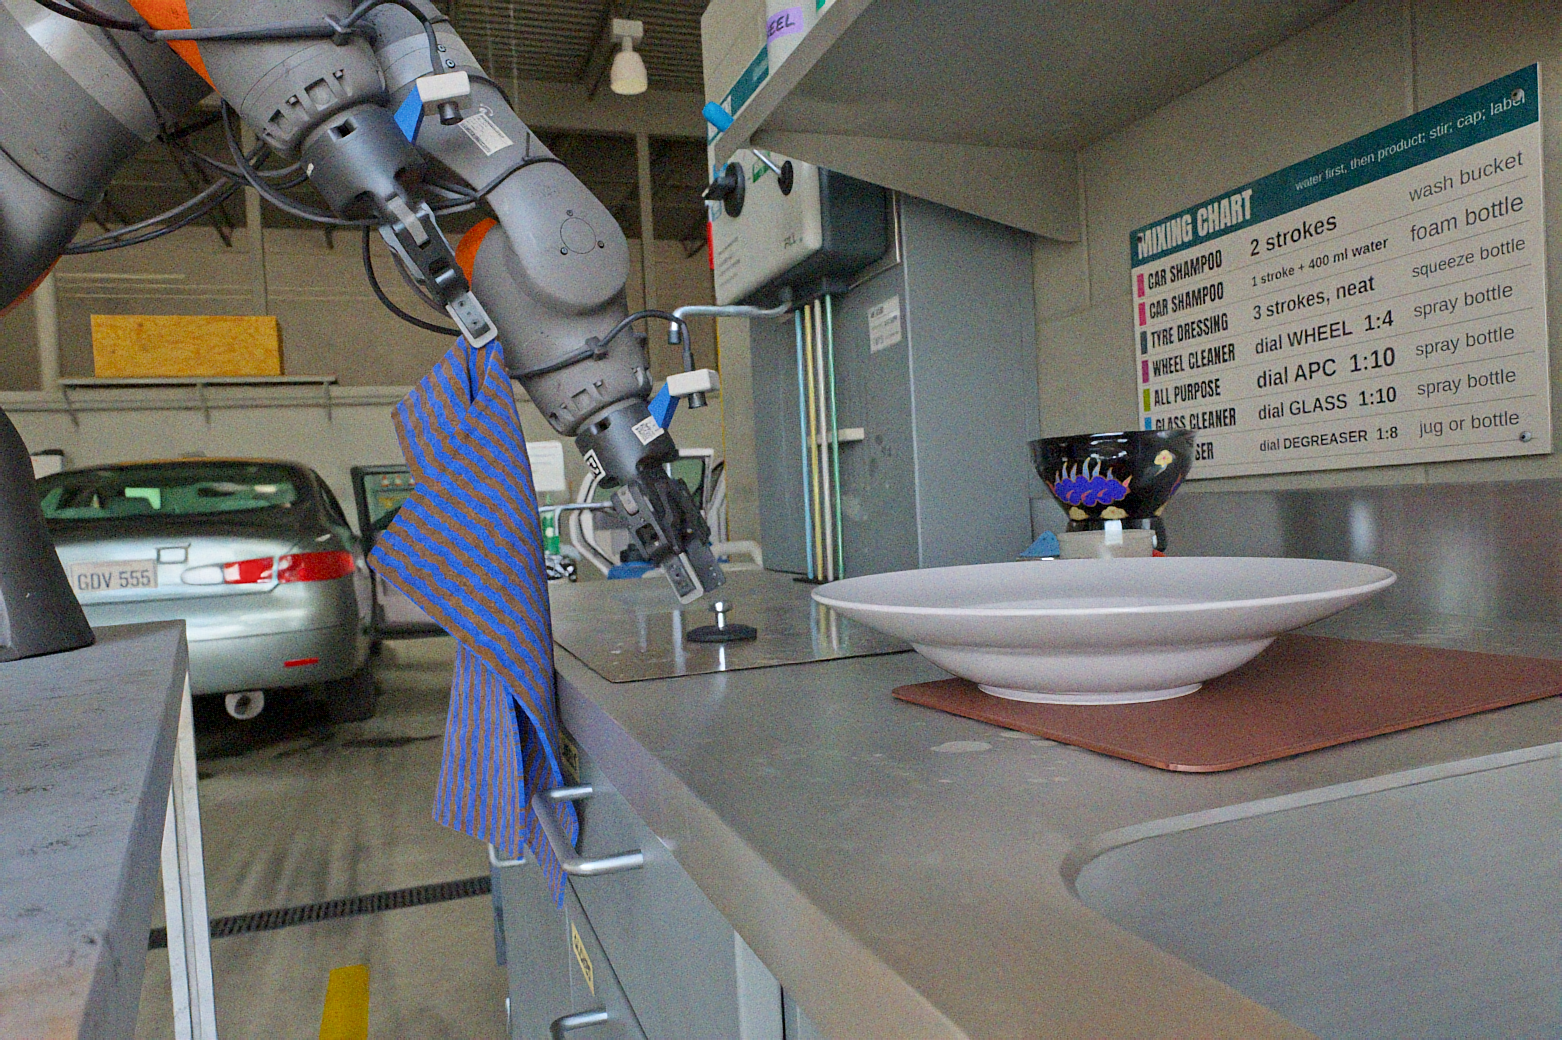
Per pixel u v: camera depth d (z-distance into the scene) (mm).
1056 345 1249
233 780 4170
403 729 5040
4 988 215
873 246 1222
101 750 453
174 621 1112
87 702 588
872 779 413
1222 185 986
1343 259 857
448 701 5760
